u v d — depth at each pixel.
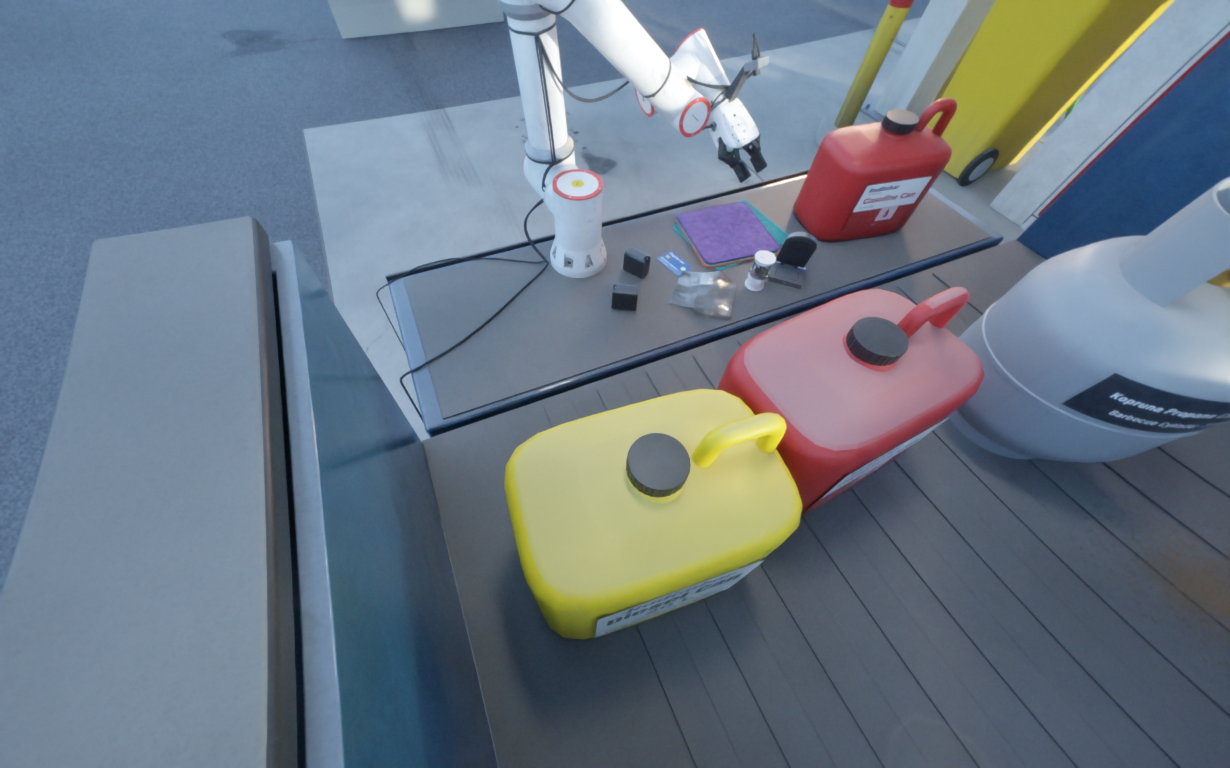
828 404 0.625
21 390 1.940
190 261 0.448
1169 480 0.920
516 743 0.659
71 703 0.261
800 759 0.658
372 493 0.483
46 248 2.387
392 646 0.396
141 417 0.355
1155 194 1.079
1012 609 0.780
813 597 0.773
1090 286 0.706
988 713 0.701
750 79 3.710
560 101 0.994
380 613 0.394
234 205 2.643
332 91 3.395
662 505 0.531
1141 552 0.838
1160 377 0.663
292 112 3.213
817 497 0.727
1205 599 0.802
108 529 0.309
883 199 1.189
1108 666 0.741
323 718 0.280
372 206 2.687
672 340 1.075
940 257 1.269
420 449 0.870
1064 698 0.714
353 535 0.392
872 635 0.749
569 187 1.037
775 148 3.160
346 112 3.246
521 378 1.003
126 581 0.292
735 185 2.910
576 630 0.630
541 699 0.687
